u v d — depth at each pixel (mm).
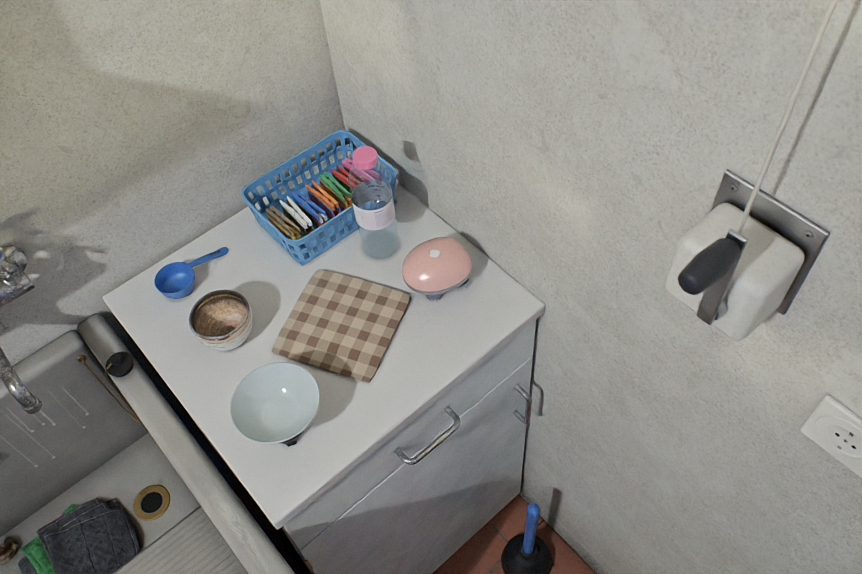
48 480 1357
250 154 1284
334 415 1088
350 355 1135
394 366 1130
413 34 1033
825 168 646
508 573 1734
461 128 1077
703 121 721
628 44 739
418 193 1316
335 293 1202
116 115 1071
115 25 992
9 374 1014
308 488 1026
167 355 1163
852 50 568
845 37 567
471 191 1161
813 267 719
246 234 1298
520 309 1178
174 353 1164
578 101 846
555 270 1100
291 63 1226
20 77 949
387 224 1188
